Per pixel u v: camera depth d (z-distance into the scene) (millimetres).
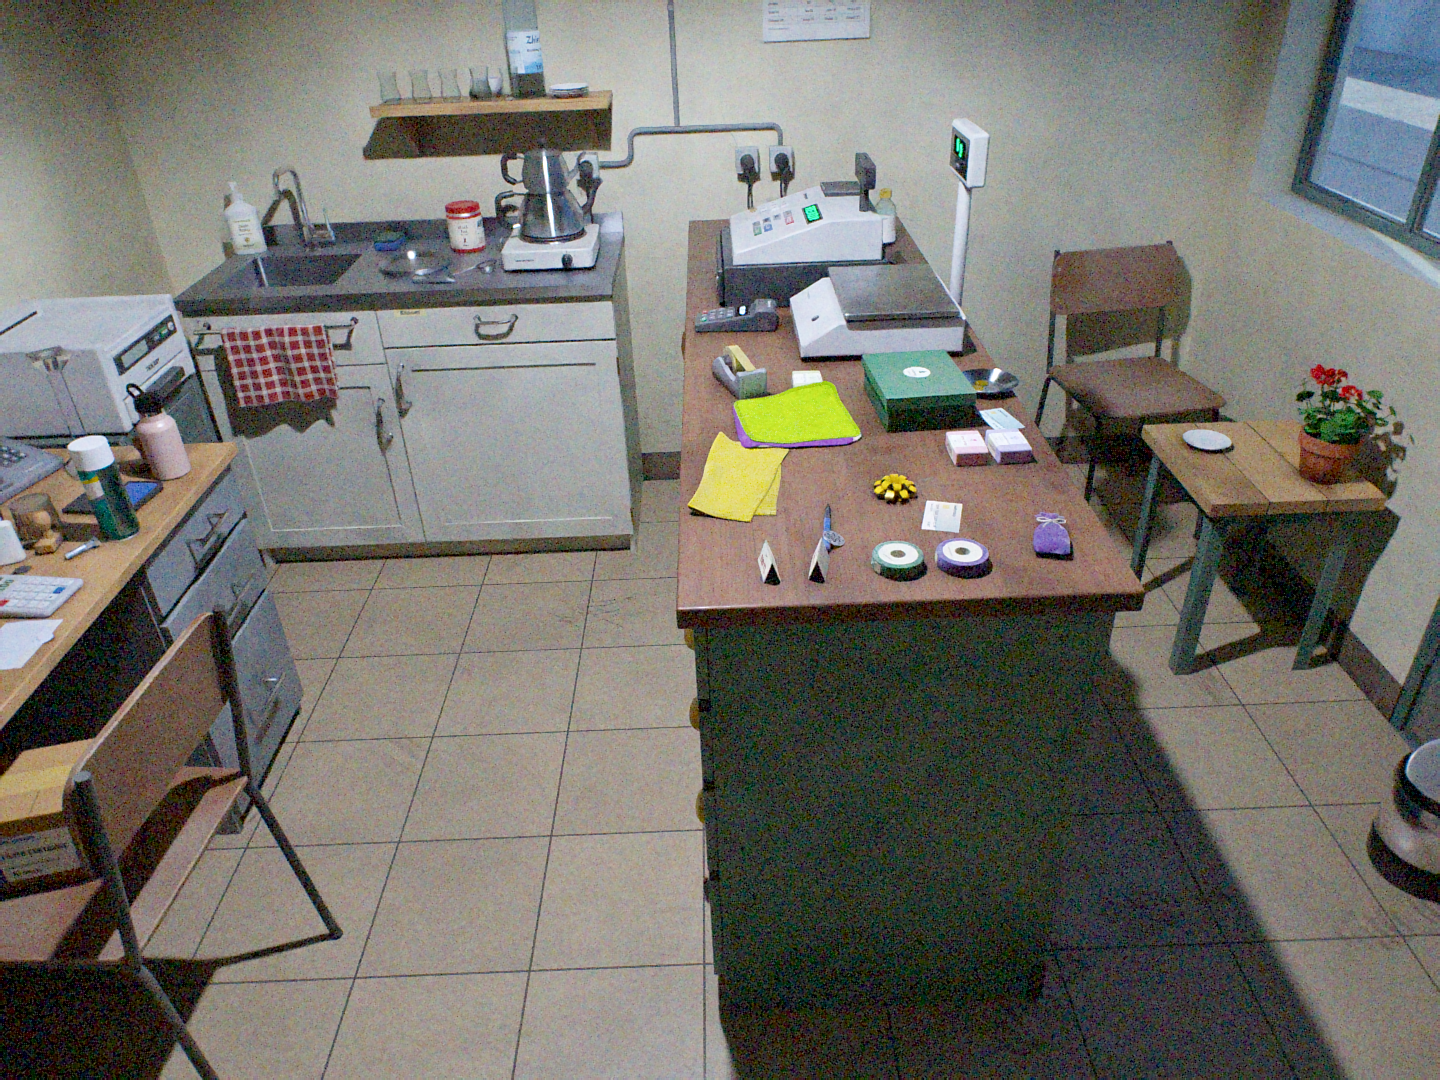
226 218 2966
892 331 2041
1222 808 2203
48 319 2409
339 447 2933
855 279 2197
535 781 2338
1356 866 2060
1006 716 1478
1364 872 2047
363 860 2157
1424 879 1958
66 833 1520
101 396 2209
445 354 2784
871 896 1677
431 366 2802
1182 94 2946
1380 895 1999
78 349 2154
